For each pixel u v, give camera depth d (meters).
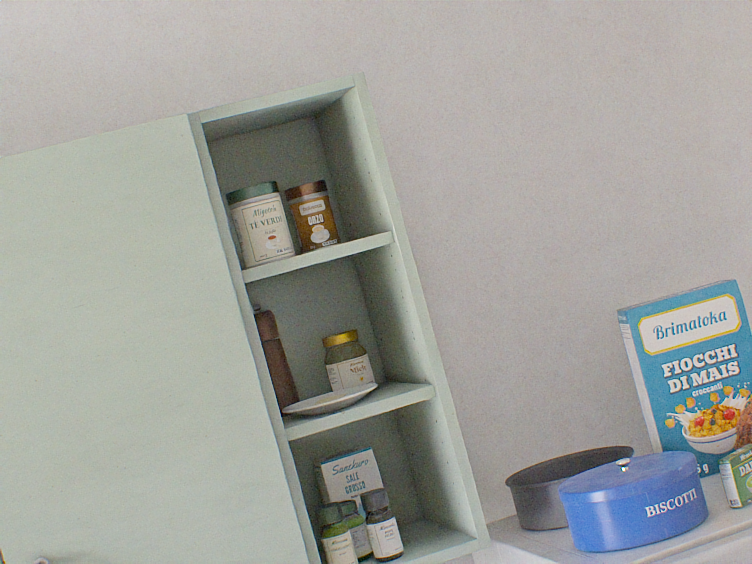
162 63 2.417
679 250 2.640
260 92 2.457
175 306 2.074
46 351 2.025
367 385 2.298
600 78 2.617
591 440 2.579
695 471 2.103
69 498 2.023
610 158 2.614
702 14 2.675
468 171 2.545
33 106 2.360
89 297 2.044
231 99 2.444
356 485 2.361
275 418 2.133
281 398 2.335
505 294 2.551
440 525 2.376
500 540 2.329
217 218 2.125
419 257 2.514
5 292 2.015
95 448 2.035
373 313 2.436
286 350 2.428
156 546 2.050
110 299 2.051
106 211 2.055
